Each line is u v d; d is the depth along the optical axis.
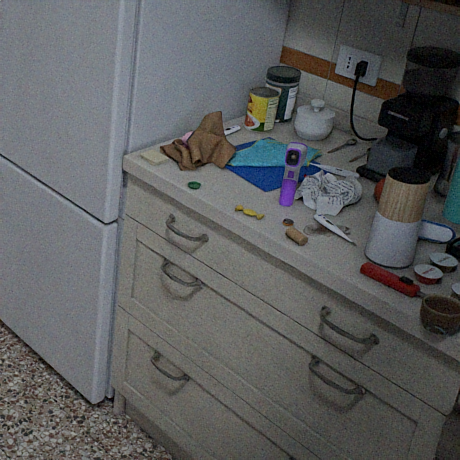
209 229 2.026
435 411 1.661
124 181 2.279
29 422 2.609
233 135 2.287
